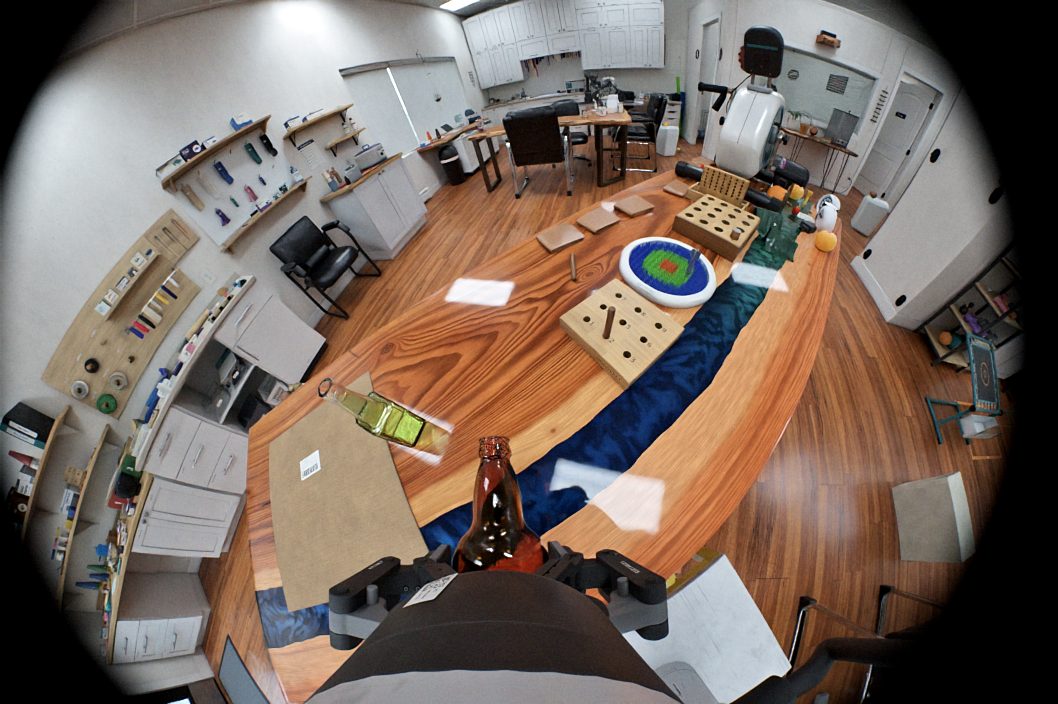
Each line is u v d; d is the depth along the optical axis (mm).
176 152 612
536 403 406
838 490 415
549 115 1638
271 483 401
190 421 772
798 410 707
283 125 1264
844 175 1268
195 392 1018
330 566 279
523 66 3255
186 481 678
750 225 456
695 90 2272
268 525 338
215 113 734
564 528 279
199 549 623
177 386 706
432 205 3092
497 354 484
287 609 218
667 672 122
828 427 585
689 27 1681
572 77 3310
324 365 1719
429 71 2395
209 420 899
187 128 607
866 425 463
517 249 676
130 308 573
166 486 559
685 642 153
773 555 432
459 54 2887
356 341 1777
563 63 3115
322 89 1413
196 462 767
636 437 329
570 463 334
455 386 463
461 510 325
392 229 2240
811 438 609
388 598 76
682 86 2638
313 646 175
